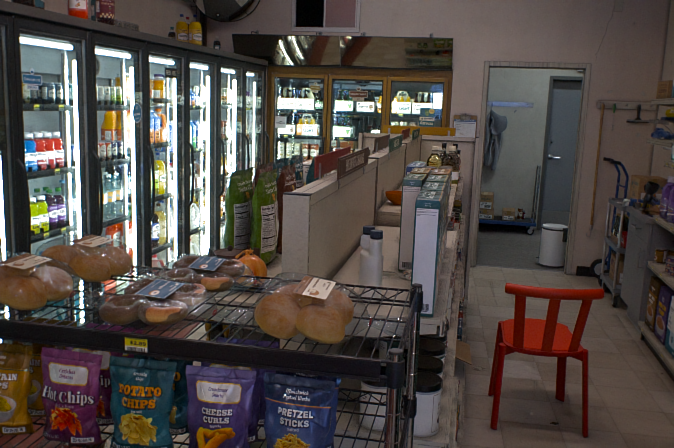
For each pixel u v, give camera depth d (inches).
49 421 51.51
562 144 361.52
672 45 238.63
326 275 75.23
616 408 148.03
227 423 48.14
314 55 269.21
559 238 276.60
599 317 213.43
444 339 79.64
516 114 357.71
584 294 126.70
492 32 258.30
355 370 43.66
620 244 219.81
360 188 94.85
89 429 50.59
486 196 352.54
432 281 63.33
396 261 86.28
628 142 255.43
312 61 270.95
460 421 126.26
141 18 228.83
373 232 66.59
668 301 170.50
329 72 273.18
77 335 47.20
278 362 44.61
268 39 268.96
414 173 87.55
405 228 79.86
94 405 50.42
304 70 274.99
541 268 276.82
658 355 177.03
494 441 131.31
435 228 62.45
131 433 49.69
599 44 251.78
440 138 203.26
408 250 80.23
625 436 135.34
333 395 50.07
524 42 256.69
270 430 47.87
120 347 46.70
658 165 245.70
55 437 51.07
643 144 254.53
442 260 83.88
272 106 278.30
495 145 357.35
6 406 51.40
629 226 210.68
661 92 199.04
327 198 72.86
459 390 140.09
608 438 134.24
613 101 253.39
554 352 132.69
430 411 65.75
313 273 68.55
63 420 50.77
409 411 61.04
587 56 253.25
